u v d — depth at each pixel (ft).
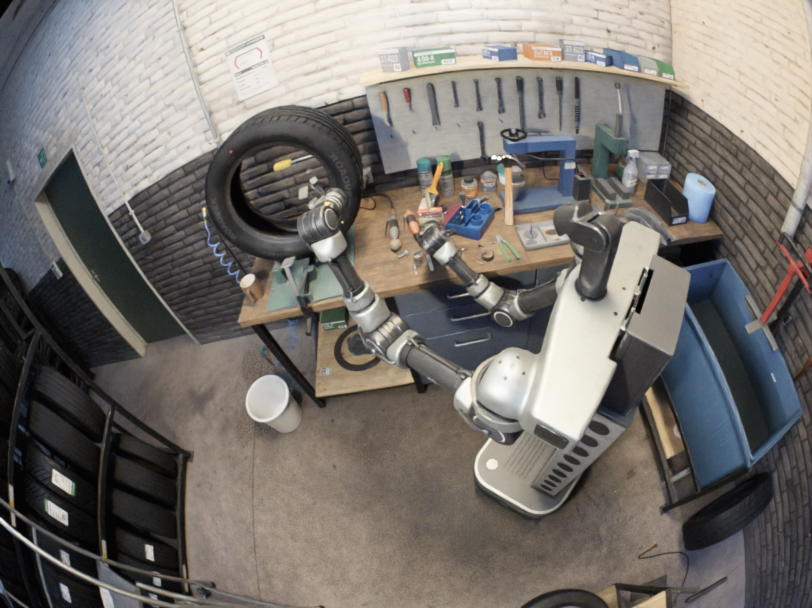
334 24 3.468
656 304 1.658
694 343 3.592
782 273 2.833
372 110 4.641
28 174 2.486
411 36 3.816
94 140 3.288
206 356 7.969
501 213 4.971
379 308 2.892
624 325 1.824
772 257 3.036
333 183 3.863
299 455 6.068
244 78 3.774
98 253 5.711
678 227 4.356
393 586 4.291
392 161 5.376
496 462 4.777
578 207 1.731
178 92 3.520
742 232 3.730
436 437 6.030
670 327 1.549
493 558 4.443
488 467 4.748
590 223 1.686
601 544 4.160
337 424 6.428
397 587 4.274
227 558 4.555
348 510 5.298
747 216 3.486
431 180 5.216
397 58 3.585
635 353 1.642
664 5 2.792
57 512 1.423
